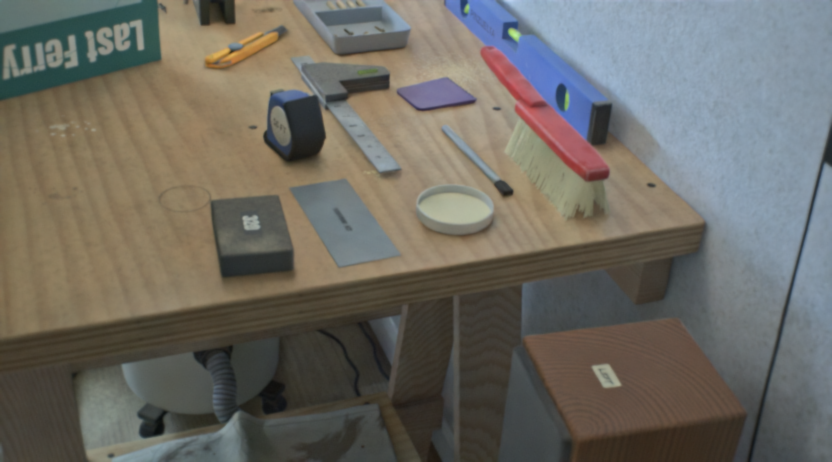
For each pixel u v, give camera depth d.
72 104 1.217
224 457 1.513
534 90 1.149
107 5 1.249
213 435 1.552
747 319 1.034
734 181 1.023
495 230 1.035
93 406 2.032
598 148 1.191
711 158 1.054
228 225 0.971
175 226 1.011
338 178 1.104
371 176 1.111
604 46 1.220
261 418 1.600
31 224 1.000
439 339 1.588
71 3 1.218
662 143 1.134
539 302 1.488
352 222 1.032
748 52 0.974
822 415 0.946
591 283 1.333
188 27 1.427
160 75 1.295
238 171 1.106
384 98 1.271
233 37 1.406
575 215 1.066
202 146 1.147
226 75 1.304
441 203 1.061
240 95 1.258
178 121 1.194
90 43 1.257
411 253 0.993
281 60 1.350
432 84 1.300
